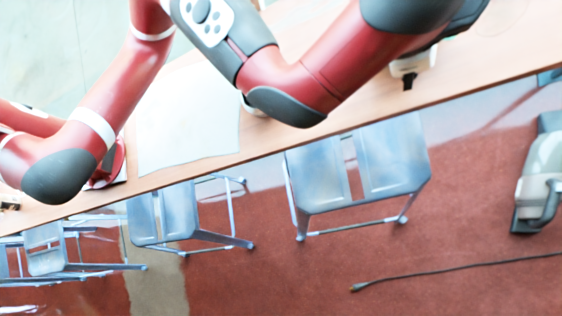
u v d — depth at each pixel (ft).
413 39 1.044
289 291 5.363
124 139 3.042
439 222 4.221
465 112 4.008
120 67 2.045
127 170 3.048
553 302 3.704
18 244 7.957
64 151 1.920
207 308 6.260
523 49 1.575
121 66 2.048
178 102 2.682
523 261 3.816
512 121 3.786
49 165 1.909
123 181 3.086
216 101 2.492
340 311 4.953
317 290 5.117
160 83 2.769
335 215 4.899
